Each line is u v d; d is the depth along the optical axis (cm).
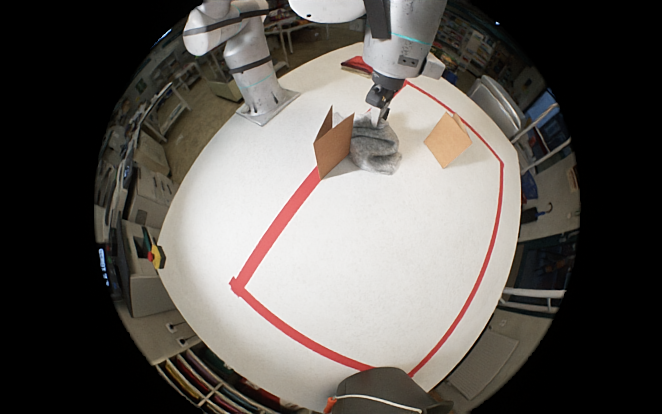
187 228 35.3
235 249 34.7
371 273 34.2
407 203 38.0
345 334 30.4
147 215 53.1
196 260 33.2
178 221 35.6
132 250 26.6
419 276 33.9
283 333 30.0
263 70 28.9
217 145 42.0
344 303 32.5
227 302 31.0
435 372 24.1
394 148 36.2
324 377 26.1
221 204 37.3
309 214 37.1
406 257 35.0
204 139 144.7
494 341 54.5
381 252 35.3
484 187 40.0
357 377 23.9
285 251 35.1
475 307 30.3
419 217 37.2
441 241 35.8
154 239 52.3
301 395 22.7
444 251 35.2
